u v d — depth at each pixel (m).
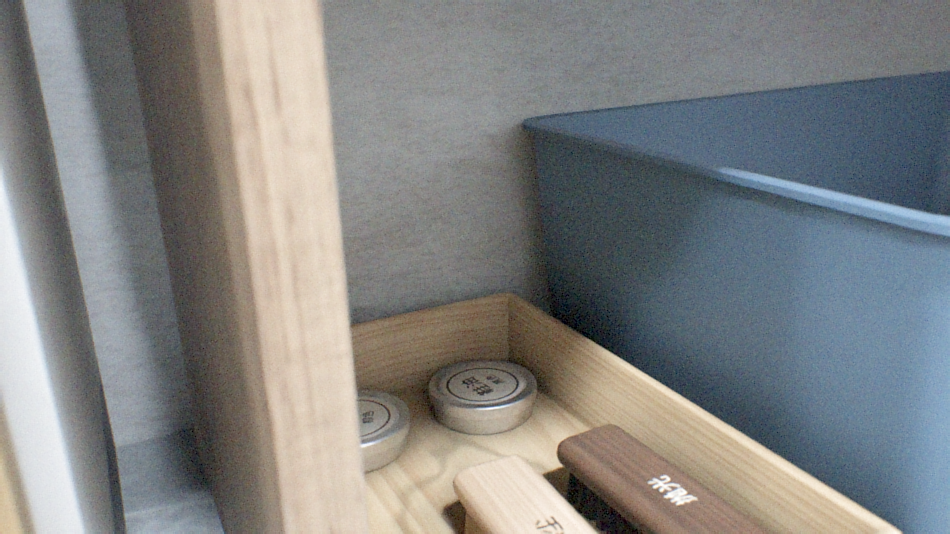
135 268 0.523
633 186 0.482
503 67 0.602
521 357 0.608
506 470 0.422
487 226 0.635
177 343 0.550
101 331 0.525
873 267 0.341
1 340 0.183
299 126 0.198
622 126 0.631
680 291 0.465
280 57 0.191
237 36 0.186
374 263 0.600
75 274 0.442
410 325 0.580
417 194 0.600
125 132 0.498
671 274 0.469
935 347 0.325
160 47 0.308
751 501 0.402
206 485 0.501
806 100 0.714
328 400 0.223
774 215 0.385
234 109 0.190
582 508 0.448
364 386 0.577
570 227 0.561
